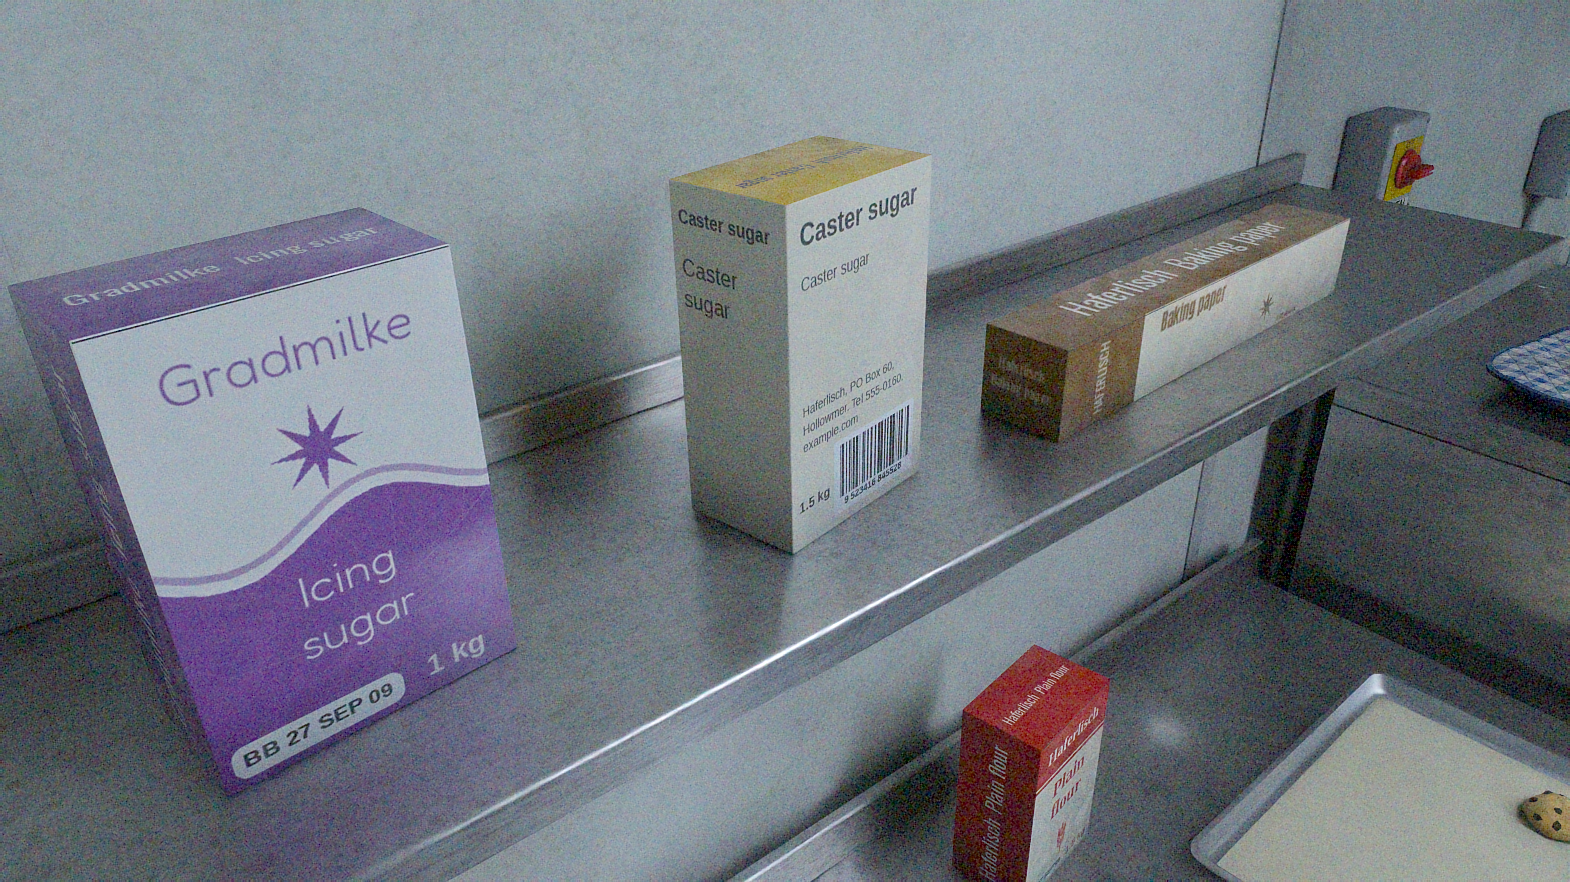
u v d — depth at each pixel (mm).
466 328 733
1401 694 1365
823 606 619
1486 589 1396
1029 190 1049
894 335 676
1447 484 1392
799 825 1185
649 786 1011
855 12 843
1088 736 1097
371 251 479
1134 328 798
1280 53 1234
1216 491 1537
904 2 870
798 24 814
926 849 1180
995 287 1050
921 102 920
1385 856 1155
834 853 1153
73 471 611
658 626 606
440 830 483
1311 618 1515
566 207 748
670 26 749
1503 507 1348
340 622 511
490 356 752
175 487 439
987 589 1254
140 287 444
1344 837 1178
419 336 492
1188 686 1398
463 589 554
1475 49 1554
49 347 427
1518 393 1392
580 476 753
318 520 487
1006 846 1091
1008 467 752
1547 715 1340
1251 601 1551
